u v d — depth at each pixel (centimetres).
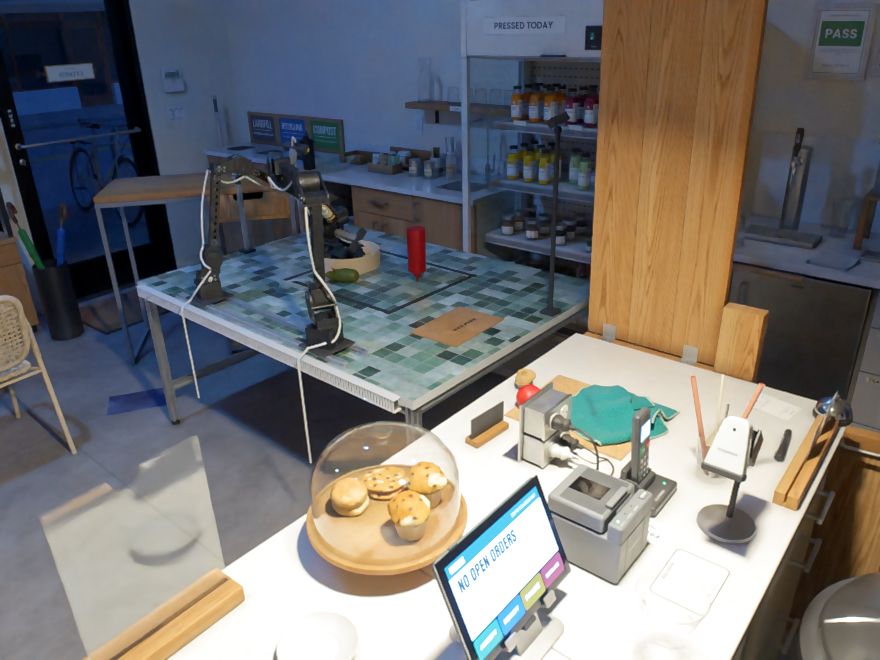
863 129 277.5
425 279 295.6
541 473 138.3
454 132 413.7
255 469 296.1
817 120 287.4
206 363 391.1
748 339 167.8
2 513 270.8
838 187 289.7
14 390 365.8
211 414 339.1
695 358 181.7
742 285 265.3
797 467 132.8
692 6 150.4
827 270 244.5
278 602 108.4
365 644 100.7
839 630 124.6
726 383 170.3
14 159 430.0
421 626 103.5
